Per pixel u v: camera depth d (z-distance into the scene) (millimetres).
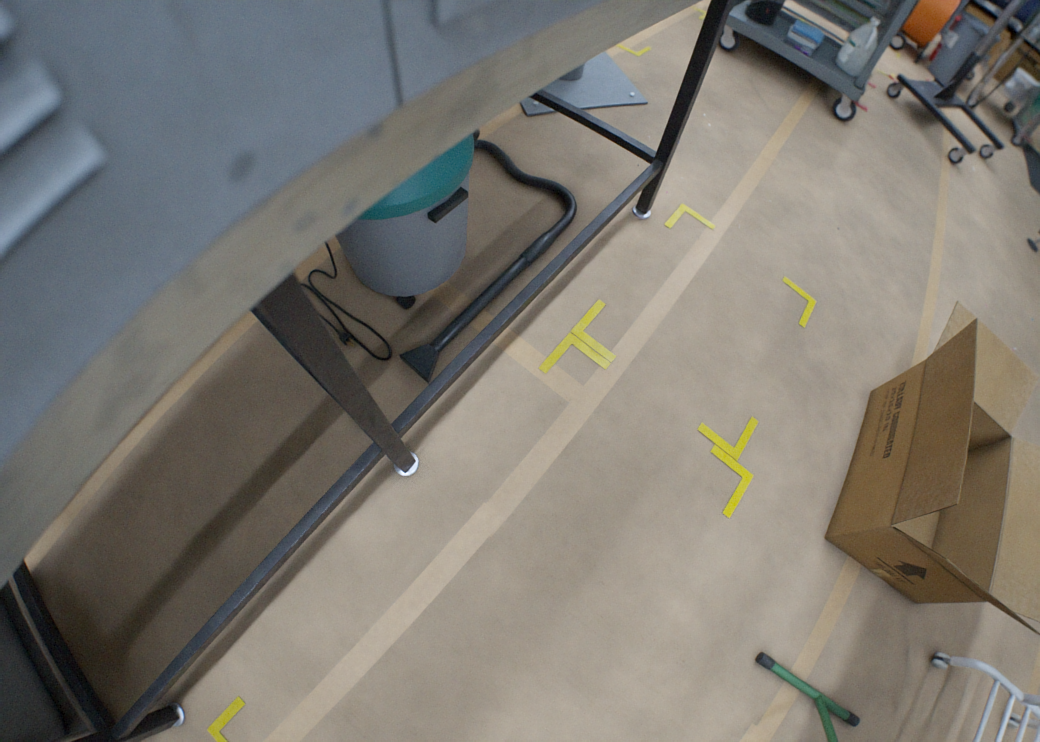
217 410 1064
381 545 963
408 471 1027
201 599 871
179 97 155
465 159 870
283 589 904
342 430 1066
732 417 1126
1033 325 1365
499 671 864
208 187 199
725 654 884
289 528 962
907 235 1484
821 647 881
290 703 798
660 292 1271
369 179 356
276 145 218
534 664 873
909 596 910
